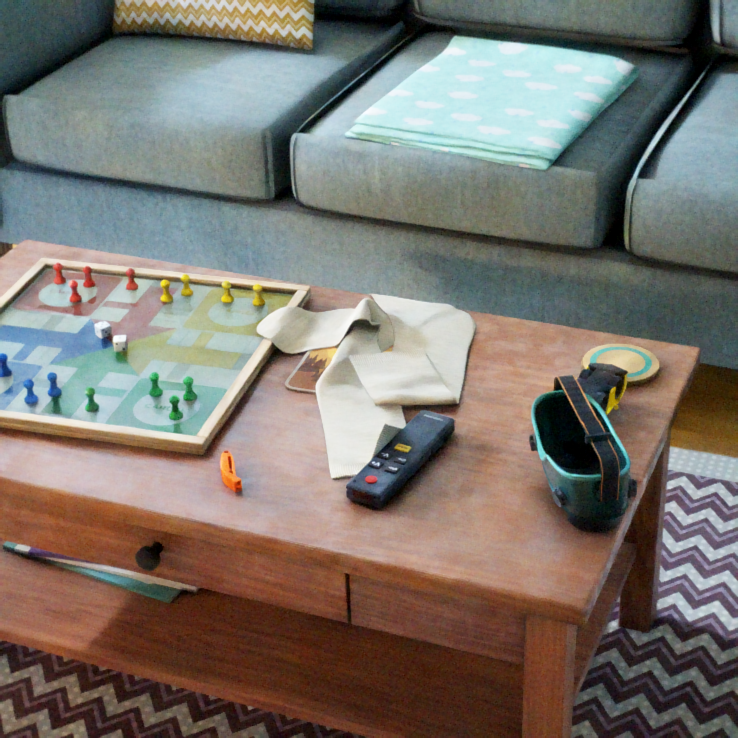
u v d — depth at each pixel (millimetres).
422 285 2614
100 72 2836
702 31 2899
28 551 2064
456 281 2584
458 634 1650
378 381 1892
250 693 1835
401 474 1704
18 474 1761
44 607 1985
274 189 2645
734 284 2393
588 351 1943
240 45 2968
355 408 1856
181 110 2675
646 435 1791
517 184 2431
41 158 2788
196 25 2957
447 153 2470
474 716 1790
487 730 1770
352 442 1793
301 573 1691
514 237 2487
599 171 2423
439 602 1638
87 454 1792
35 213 2876
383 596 1664
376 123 2531
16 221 2905
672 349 1960
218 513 1684
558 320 2542
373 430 1814
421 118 2548
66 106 2717
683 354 1949
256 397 1890
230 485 1721
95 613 1972
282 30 2902
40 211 2869
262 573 1713
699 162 2405
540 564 1590
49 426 1825
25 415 1838
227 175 2639
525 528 1644
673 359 1939
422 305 2075
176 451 1790
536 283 2525
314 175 2572
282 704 1819
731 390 2673
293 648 1903
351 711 1804
